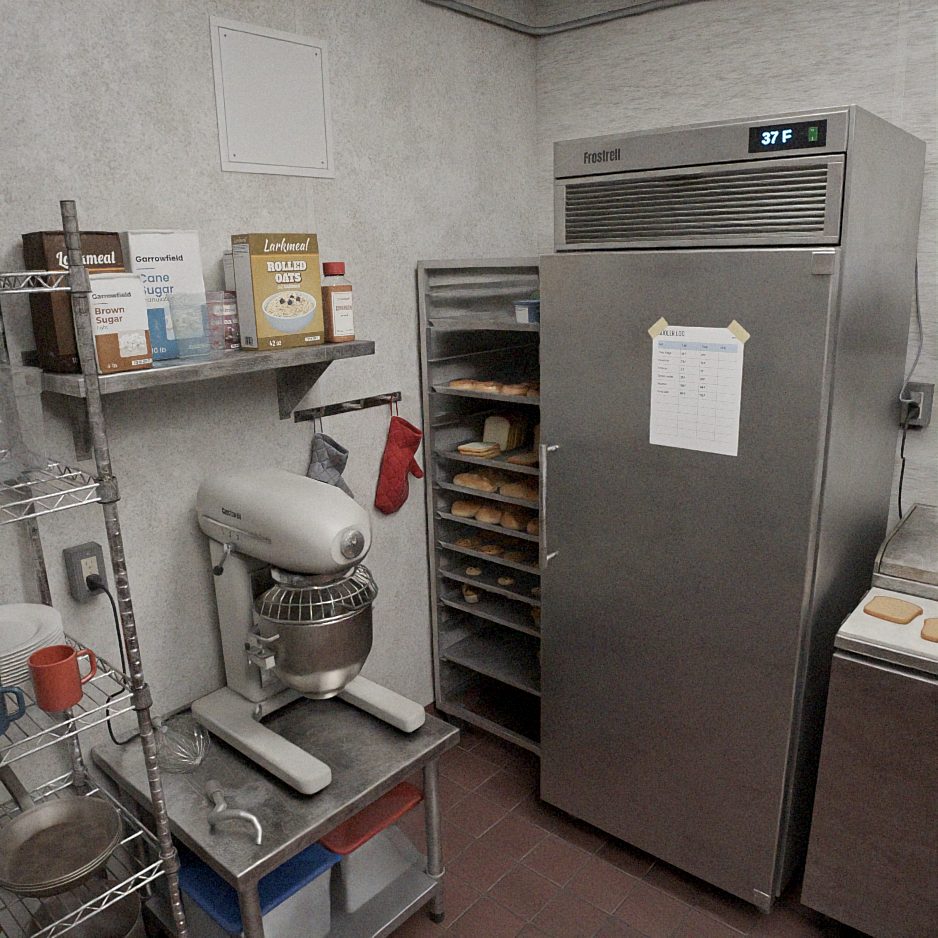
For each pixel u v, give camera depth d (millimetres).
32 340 1620
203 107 1829
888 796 1666
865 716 1666
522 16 2648
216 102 1848
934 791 1597
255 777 1728
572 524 2051
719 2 2287
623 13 2459
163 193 1789
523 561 2479
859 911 1764
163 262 1668
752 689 1804
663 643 1942
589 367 1915
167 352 1712
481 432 2818
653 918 2034
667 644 1935
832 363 1599
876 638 1634
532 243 2880
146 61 1707
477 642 2843
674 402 1783
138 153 1729
